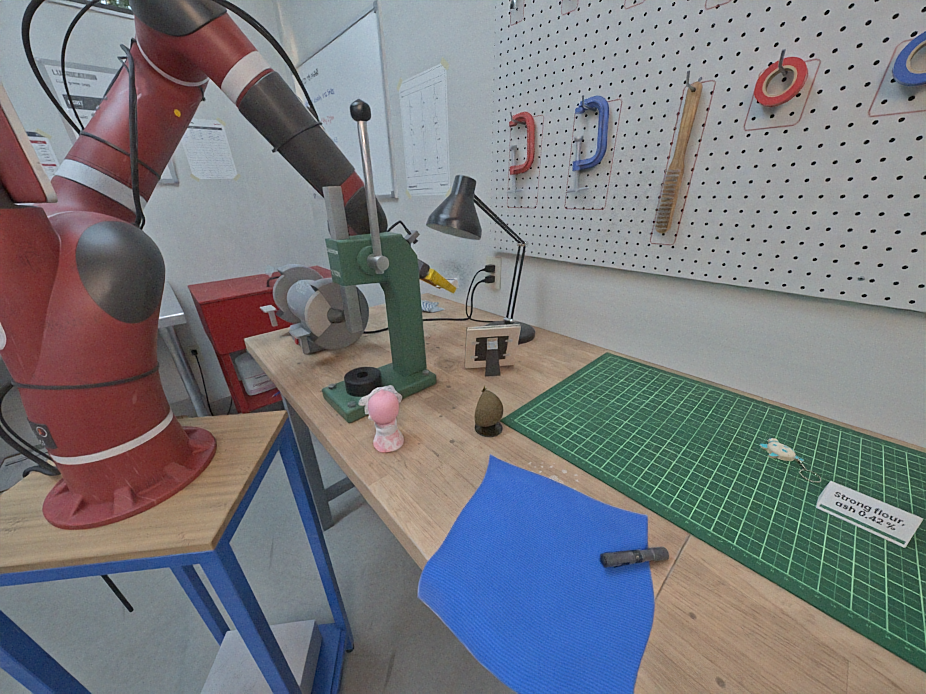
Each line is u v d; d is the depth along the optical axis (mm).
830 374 644
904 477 519
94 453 450
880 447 578
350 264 609
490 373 836
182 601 1219
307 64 1708
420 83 1195
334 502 1594
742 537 437
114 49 1509
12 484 1473
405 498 510
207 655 1073
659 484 518
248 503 527
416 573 1289
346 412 668
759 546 426
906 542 419
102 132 543
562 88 824
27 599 1237
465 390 781
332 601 944
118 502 467
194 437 603
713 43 609
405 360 768
